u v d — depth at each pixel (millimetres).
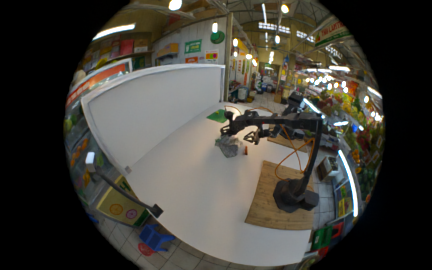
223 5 616
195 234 246
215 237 245
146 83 442
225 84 1758
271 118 327
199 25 1138
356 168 353
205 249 188
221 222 308
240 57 3781
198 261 329
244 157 633
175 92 698
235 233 263
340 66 904
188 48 1523
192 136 783
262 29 3907
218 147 699
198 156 621
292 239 176
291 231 218
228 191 441
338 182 821
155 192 376
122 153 387
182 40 1430
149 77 443
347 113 1128
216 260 370
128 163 434
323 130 1650
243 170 550
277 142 741
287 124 275
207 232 262
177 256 326
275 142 749
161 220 263
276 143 749
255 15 2911
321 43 789
